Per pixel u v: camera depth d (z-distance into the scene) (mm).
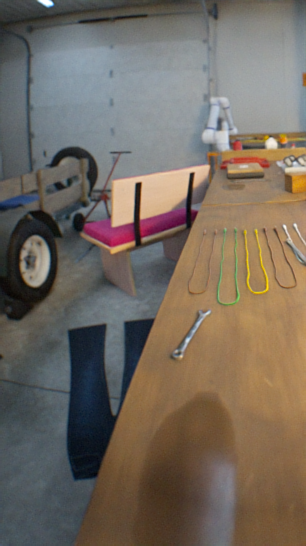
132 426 264
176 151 5641
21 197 2764
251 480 208
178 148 5643
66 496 527
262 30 5816
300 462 230
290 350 429
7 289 1464
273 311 545
